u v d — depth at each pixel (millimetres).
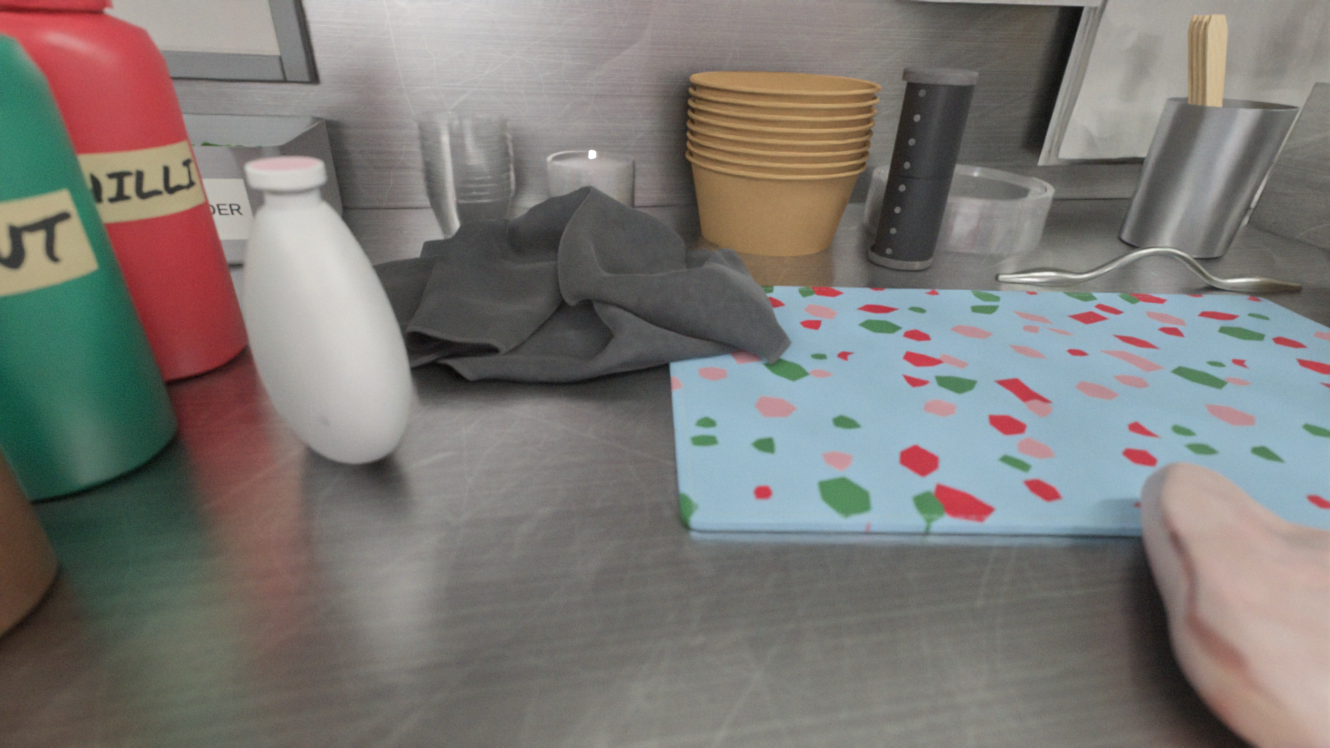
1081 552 218
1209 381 316
